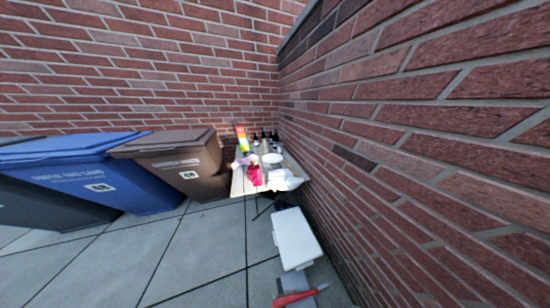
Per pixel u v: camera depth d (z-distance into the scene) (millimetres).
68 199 789
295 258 625
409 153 283
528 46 146
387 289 421
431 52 217
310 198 926
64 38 635
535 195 161
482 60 177
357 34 336
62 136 742
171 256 810
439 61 211
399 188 312
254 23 807
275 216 849
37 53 640
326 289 684
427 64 225
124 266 757
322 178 684
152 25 691
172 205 1109
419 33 226
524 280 178
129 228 978
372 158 374
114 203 882
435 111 228
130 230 963
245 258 810
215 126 1197
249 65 952
